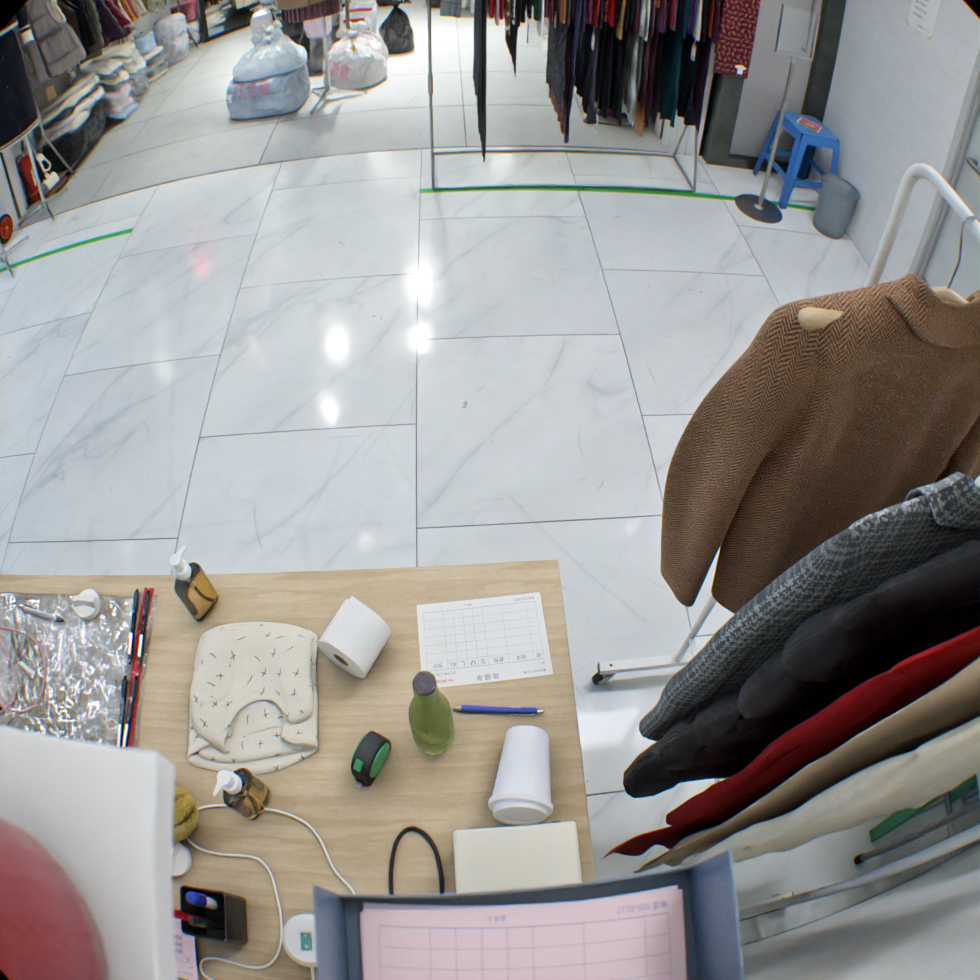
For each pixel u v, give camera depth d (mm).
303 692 1000
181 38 4633
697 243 2998
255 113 3723
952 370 676
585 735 1740
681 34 2503
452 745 988
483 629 1097
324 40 3523
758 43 2875
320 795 934
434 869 881
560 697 1035
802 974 621
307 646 1042
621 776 1676
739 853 762
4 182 3025
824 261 3012
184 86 4340
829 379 690
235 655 1037
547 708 1024
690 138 3448
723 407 792
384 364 2480
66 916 158
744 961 1002
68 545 2003
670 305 2722
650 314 2682
